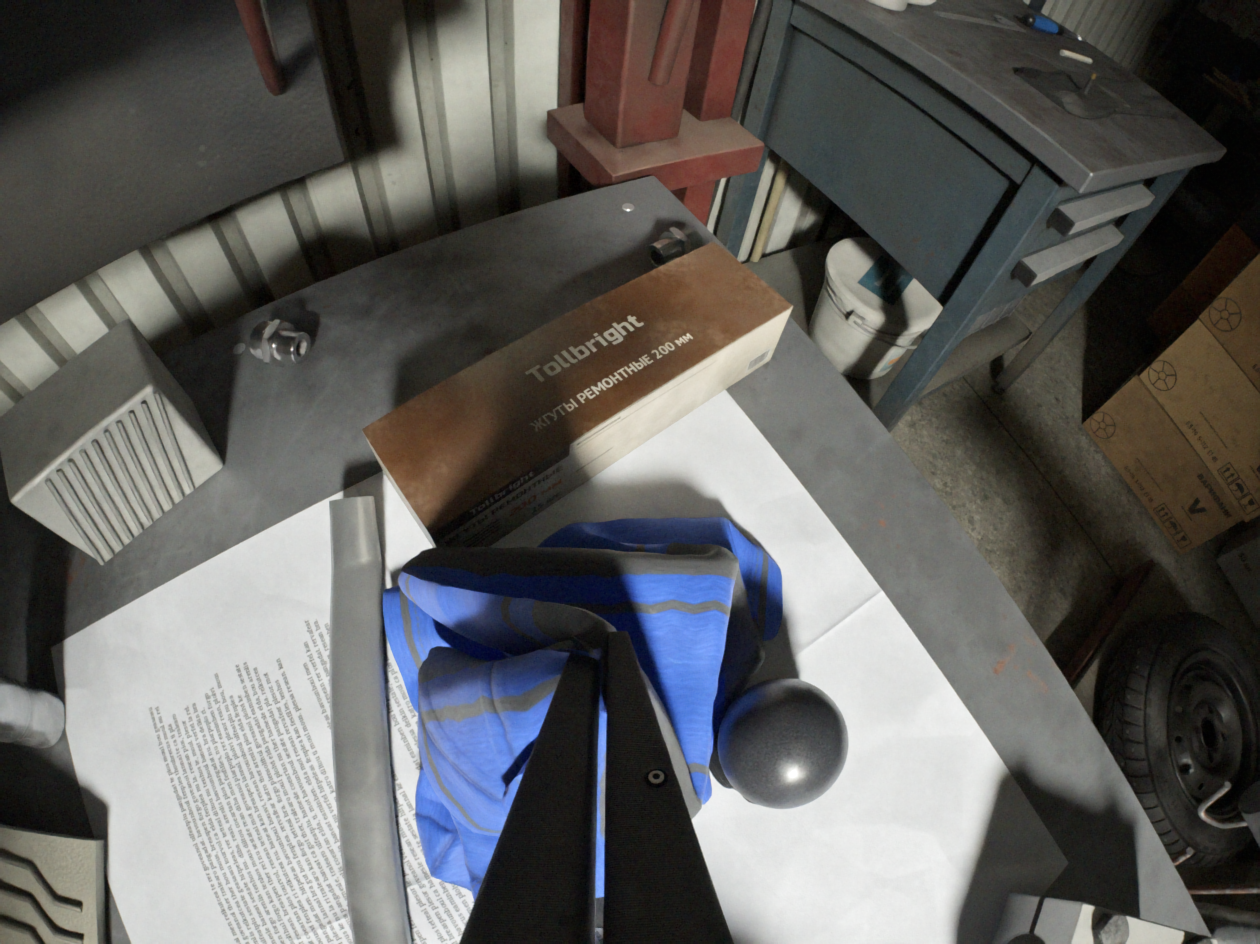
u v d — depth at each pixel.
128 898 0.169
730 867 0.213
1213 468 1.086
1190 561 1.246
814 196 1.239
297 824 0.201
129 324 0.224
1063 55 0.689
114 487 0.220
